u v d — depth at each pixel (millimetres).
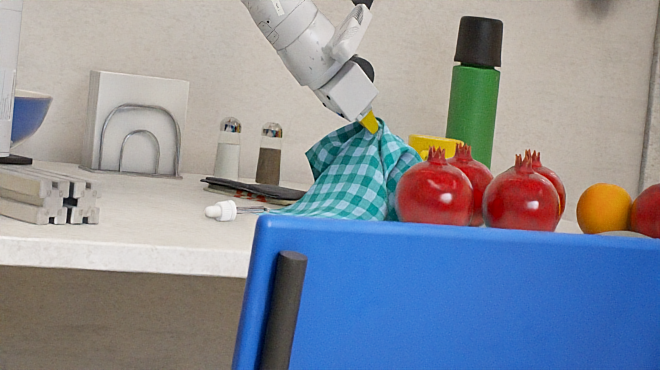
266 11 1768
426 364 963
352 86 1769
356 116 1776
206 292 2320
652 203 1876
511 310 987
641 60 2647
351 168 1819
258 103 2330
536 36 2546
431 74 2462
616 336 1039
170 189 1976
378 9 2408
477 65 2286
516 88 2537
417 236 936
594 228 1927
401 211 1731
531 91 2551
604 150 2629
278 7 1764
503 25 2515
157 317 2288
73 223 1492
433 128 2473
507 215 1759
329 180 1834
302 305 905
